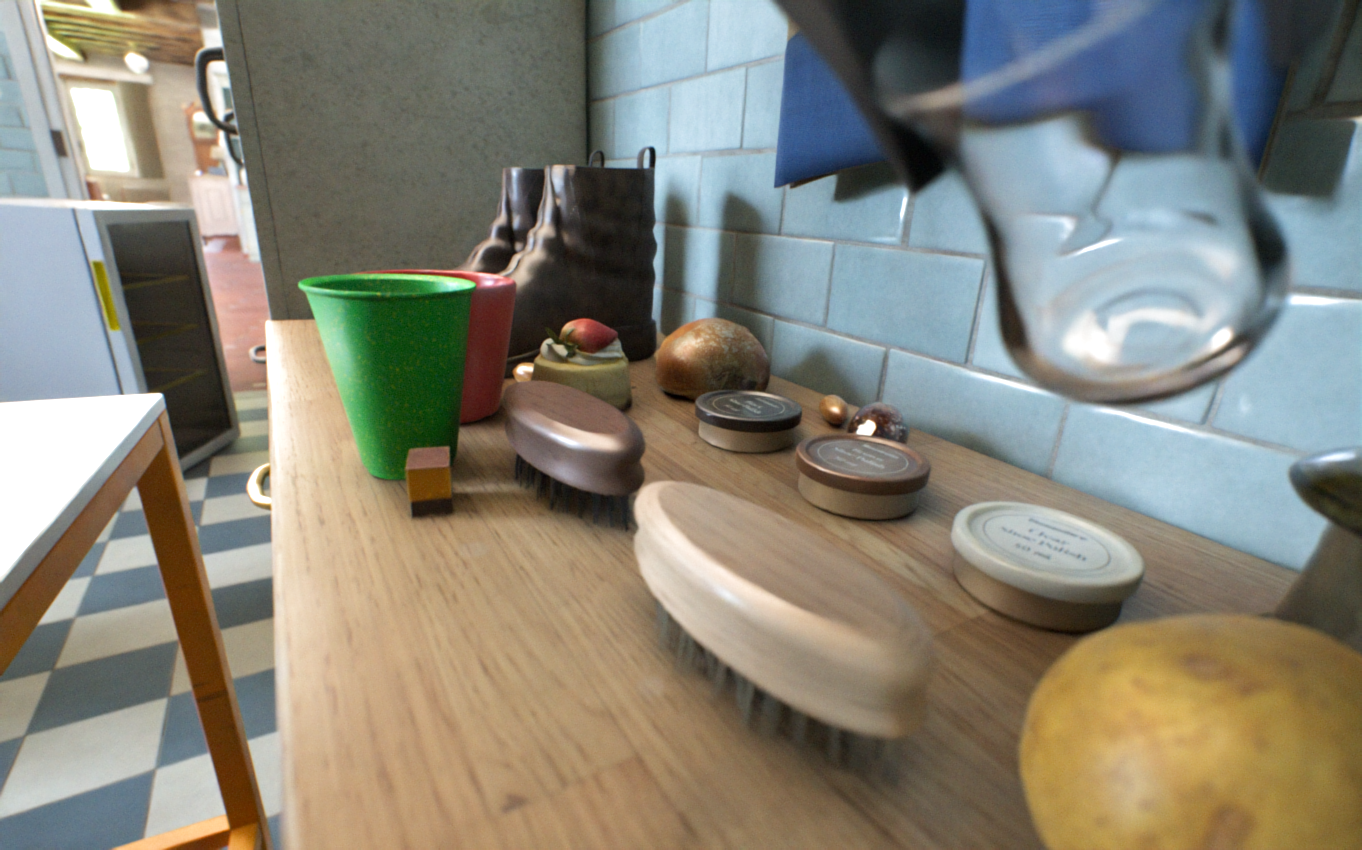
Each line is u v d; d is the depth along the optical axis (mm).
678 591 212
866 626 171
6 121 2310
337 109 763
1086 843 128
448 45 803
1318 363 308
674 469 394
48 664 1308
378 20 758
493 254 693
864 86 127
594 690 211
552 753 186
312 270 801
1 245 1777
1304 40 79
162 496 697
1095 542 282
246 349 3863
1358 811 109
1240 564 321
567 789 175
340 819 163
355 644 225
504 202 692
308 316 814
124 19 7711
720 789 178
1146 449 376
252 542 1797
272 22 708
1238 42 272
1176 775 118
